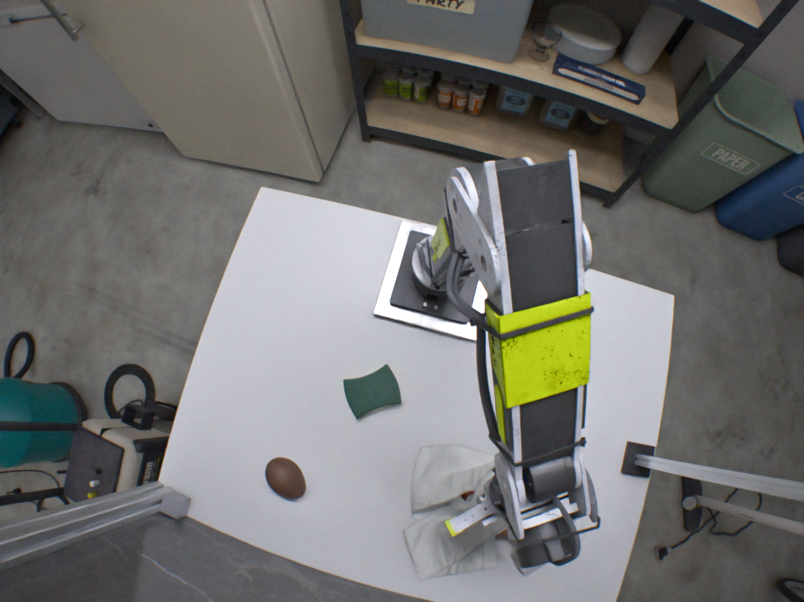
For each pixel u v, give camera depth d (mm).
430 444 623
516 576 557
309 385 652
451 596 550
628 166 1608
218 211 1566
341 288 697
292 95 1080
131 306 1457
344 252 716
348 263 710
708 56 1040
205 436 627
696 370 1352
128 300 1465
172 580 387
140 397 1355
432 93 1572
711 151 1144
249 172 1615
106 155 1685
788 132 1000
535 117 1535
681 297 1436
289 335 676
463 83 1438
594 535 571
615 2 1058
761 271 1464
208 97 1121
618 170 1464
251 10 745
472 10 920
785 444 1243
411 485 592
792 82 986
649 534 1186
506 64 1080
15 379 1040
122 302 1463
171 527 522
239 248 722
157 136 1699
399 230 708
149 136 1703
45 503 1217
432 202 1557
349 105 1581
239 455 619
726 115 961
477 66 1078
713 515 1097
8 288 1494
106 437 847
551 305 241
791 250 1383
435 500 563
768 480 307
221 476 608
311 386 651
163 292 1472
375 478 609
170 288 1476
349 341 672
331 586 521
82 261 1521
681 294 1440
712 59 1045
